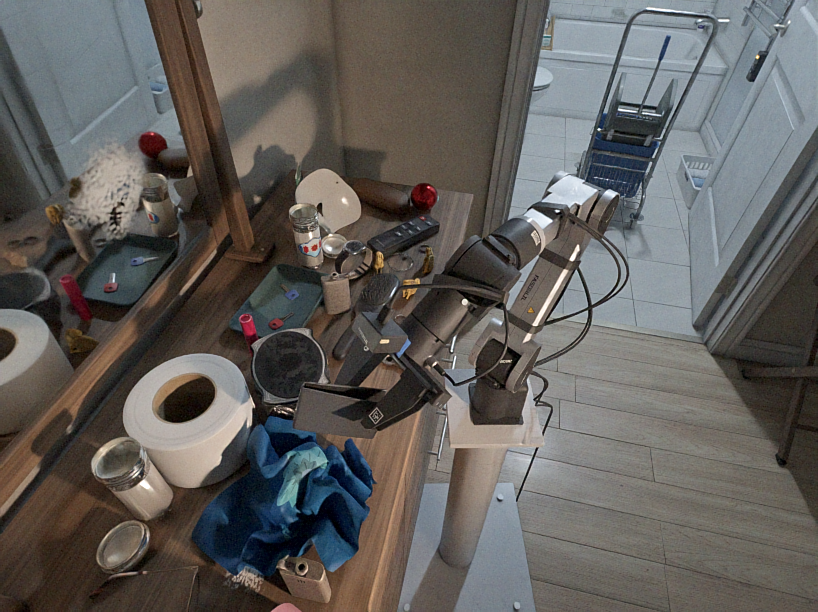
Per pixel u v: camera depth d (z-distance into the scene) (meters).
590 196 0.666
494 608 1.332
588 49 3.836
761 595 1.382
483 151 1.629
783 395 1.866
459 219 1.149
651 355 1.991
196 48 0.753
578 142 3.290
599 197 0.688
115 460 0.598
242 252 1.021
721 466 1.655
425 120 1.600
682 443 1.712
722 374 1.931
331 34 1.459
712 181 2.433
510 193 1.764
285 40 1.191
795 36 1.871
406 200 1.141
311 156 1.467
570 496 1.569
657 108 2.369
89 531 0.639
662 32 3.655
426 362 0.563
